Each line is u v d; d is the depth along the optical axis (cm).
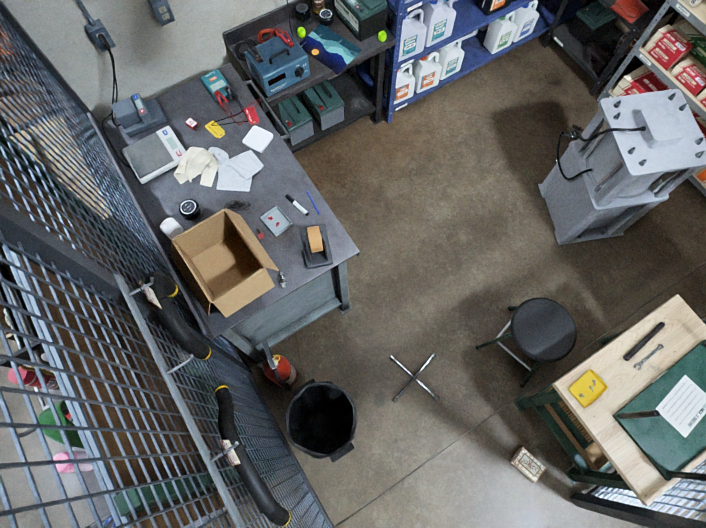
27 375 165.7
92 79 234.2
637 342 209.7
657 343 209.6
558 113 337.2
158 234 203.7
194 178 213.6
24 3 191.1
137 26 224.9
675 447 192.4
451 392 269.4
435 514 247.8
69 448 64.2
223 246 201.8
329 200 311.4
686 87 282.9
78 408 94.6
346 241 203.6
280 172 215.1
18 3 189.9
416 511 248.2
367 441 259.9
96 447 92.2
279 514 118.7
